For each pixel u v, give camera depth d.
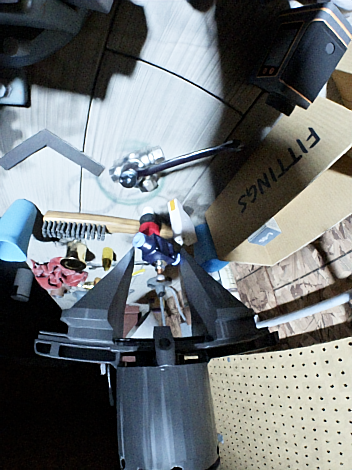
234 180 0.254
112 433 1.708
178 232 0.255
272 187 0.186
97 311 0.078
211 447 0.050
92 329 0.086
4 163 0.143
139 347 0.083
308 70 0.066
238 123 0.175
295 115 0.140
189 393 0.064
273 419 0.258
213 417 0.065
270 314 0.364
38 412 1.963
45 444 1.109
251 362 0.359
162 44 0.086
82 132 0.154
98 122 0.149
